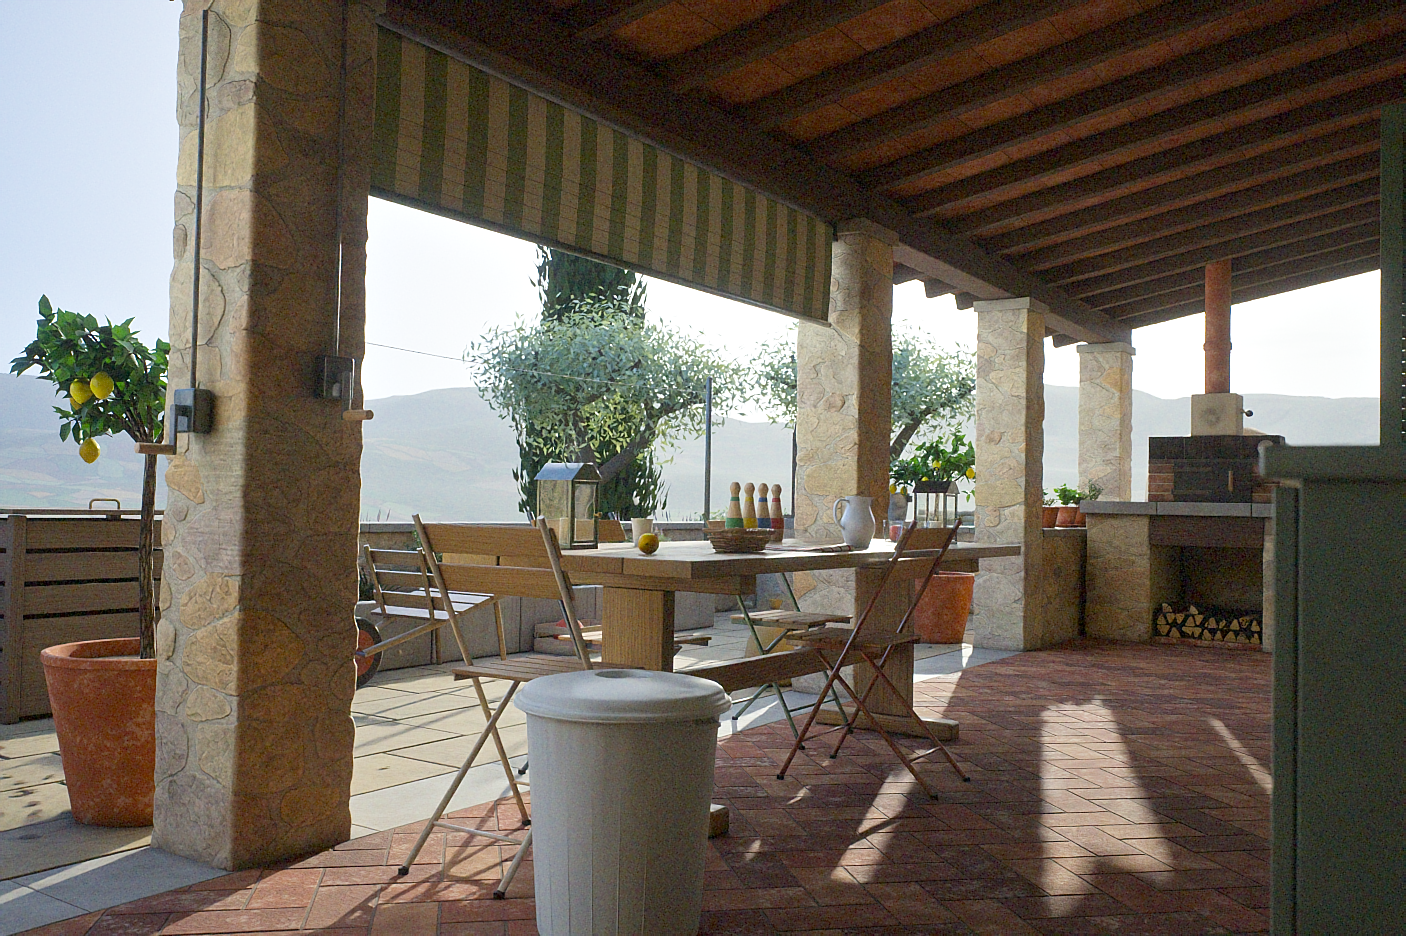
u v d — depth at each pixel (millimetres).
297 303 2962
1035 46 4678
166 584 3004
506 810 3421
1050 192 6373
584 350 17771
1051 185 6350
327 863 2891
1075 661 7104
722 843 3133
